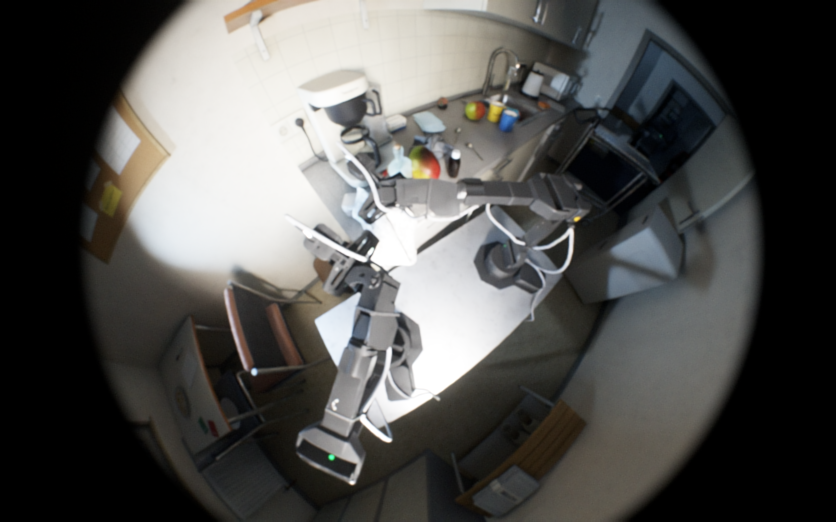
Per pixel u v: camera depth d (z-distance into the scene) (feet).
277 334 2.504
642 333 2.105
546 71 3.212
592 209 5.575
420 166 1.692
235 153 1.386
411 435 2.946
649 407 0.935
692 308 1.120
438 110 2.878
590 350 3.270
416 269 2.211
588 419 1.837
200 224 1.458
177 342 1.464
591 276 3.507
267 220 2.332
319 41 1.112
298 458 2.401
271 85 1.168
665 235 1.823
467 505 1.269
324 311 4.173
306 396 3.235
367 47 1.485
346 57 1.454
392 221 1.721
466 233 2.423
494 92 3.472
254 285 2.874
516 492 1.205
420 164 1.681
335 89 0.999
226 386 1.939
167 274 1.223
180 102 0.527
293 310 4.155
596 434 1.426
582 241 4.960
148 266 0.896
